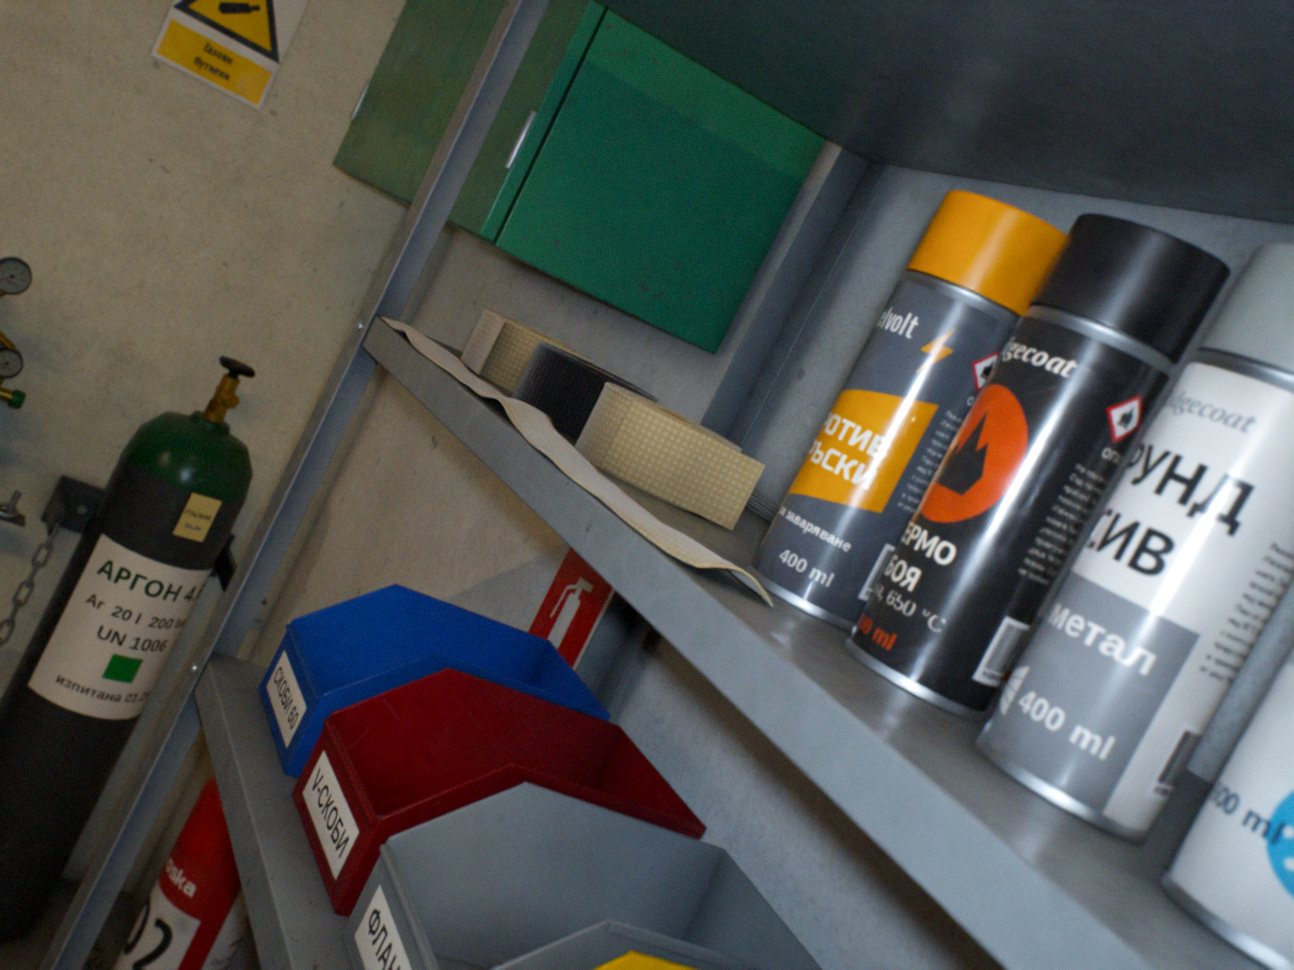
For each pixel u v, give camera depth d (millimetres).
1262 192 889
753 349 1373
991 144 1069
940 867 460
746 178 1436
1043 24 765
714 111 1405
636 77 1368
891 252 1303
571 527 754
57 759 2158
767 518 1085
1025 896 430
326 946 885
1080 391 610
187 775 2487
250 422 2358
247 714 1163
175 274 2254
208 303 2284
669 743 1309
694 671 1317
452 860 916
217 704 1163
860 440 707
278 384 2357
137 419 2294
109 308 2235
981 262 694
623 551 698
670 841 968
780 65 1135
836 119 1236
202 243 2256
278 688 1176
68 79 2131
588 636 1499
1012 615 623
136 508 2118
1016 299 697
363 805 939
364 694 1092
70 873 2462
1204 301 614
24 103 2120
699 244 1438
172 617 2178
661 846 967
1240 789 475
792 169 1451
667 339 1602
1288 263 535
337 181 2302
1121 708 534
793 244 1357
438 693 1079
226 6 2175
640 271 1424
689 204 1423
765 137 1432
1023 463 616
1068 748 540
